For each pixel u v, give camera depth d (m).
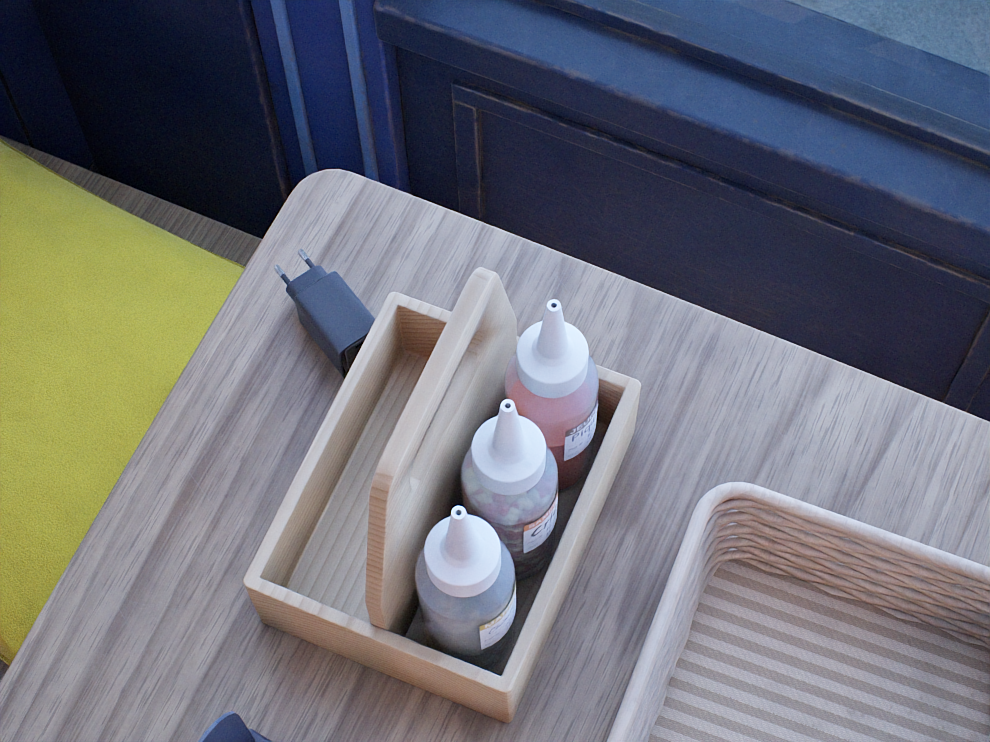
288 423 0.986
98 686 0.911
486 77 1.378
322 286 0.986
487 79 1.437
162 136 1.736
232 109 1.617
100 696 0.908
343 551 0.939
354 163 1.629
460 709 0.904
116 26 1.575
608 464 0.904
